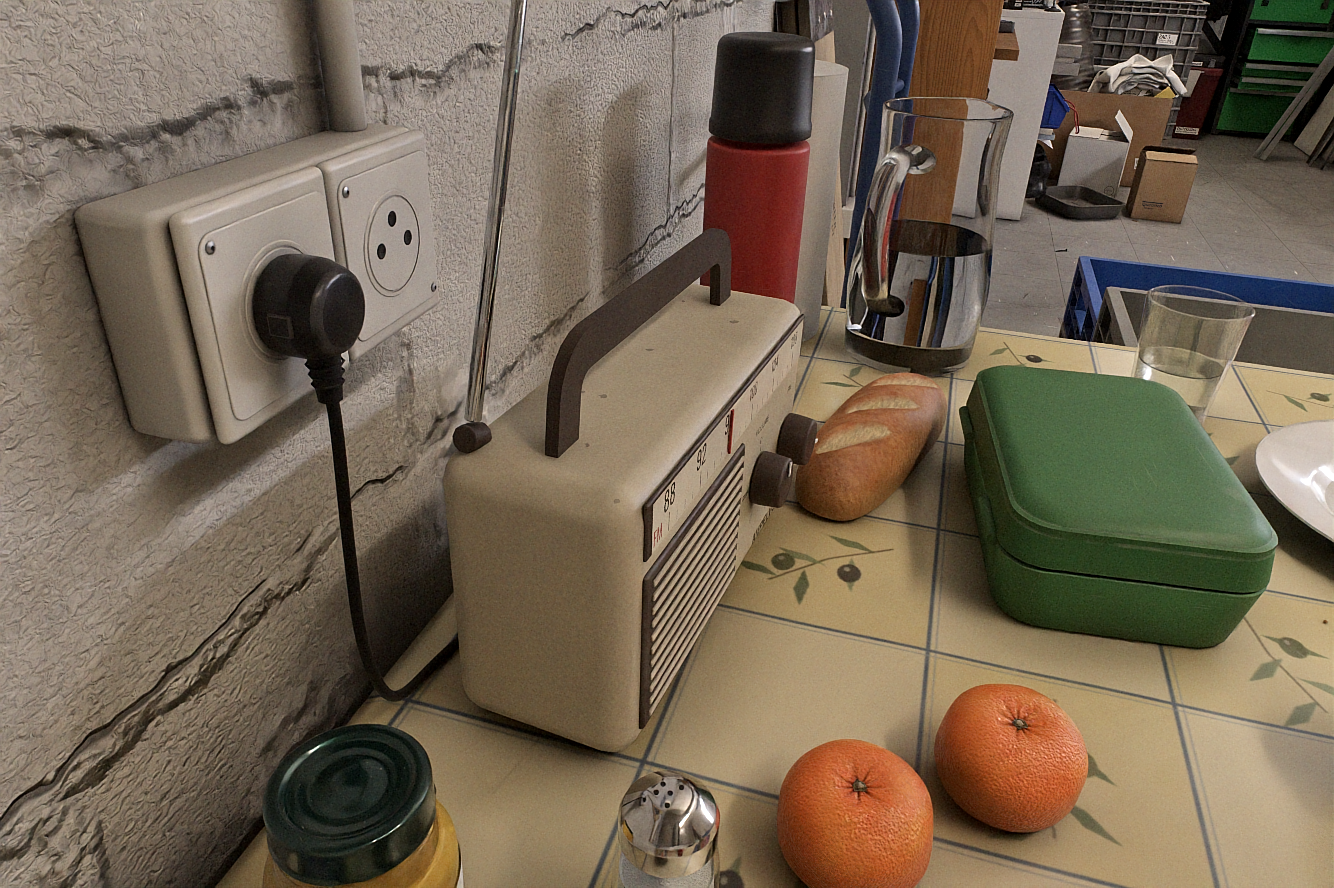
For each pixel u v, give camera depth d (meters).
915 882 0.361
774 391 0.517
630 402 0.422
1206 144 5.549
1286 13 5.433
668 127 0.899
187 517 0.369
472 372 0.375
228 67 0.350
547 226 0.661
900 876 0.350
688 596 0.433
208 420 0.325
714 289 0.526
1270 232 3.939
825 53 1.400
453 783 0.414
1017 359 0.842
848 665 0.488
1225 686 0.484
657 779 0.311
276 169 0.343
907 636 0.509
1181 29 4.610
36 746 0.319
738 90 0.649
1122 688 0.480
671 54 0.869
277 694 0.447
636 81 0.788
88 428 0.317
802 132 0.667
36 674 0.314
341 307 0.329
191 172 0.334
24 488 0.298
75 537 0.320
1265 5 5.442
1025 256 3.541
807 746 0.439
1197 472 0.526
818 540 0.585
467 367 0.579
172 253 0.297
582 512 0.359
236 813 0.432
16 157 0.276
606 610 0.376
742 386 0.455
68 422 0.309
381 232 0.390
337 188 0.359
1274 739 0.453
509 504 0.370
